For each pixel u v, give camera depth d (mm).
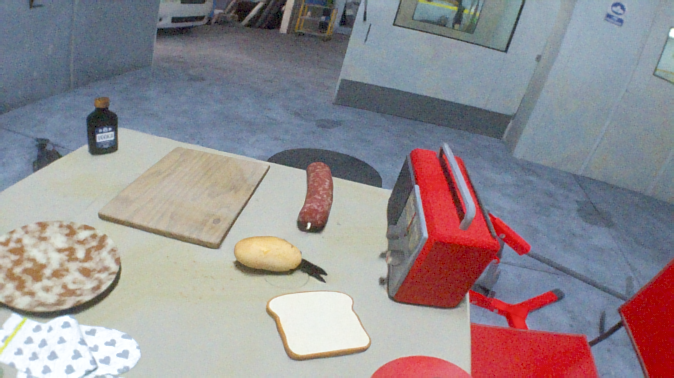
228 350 414
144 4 3393
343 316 484
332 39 8253
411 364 312
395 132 3286
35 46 2370
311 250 620
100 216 574
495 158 3190
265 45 6159
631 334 665
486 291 1514
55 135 2187
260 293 513
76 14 2619
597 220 2474
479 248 471
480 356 742
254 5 8628
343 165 1183
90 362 333
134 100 2956
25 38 2236
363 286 563
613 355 1287
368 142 2965
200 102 3144
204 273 526
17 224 512
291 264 545
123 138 848
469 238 473
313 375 403
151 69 3869
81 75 3030
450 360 450
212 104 3145
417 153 700
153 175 704
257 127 2852
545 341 798
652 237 2384
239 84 3800
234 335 437
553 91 2952
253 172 785
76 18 2643
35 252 467
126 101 2910
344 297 518
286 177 822
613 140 3019
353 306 521
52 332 351
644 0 2331
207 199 669
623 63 2665
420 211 528
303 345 429
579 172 3248
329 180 760
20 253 455
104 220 578
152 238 568
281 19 8063
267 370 398
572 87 2892
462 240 472
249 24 8066
